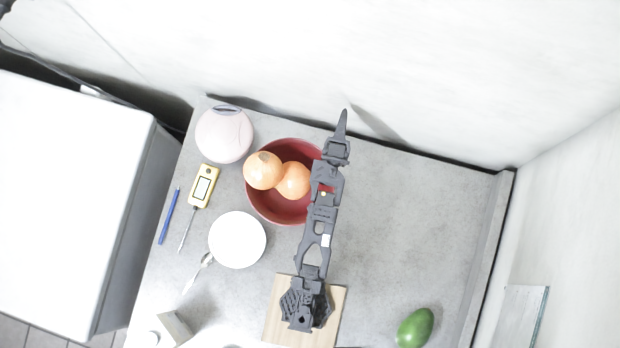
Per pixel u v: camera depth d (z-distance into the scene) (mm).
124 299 1755
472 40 861
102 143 1608
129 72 1648
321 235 1274
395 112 1319
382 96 1234
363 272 1509
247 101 1594
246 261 1469
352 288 1502
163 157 1803
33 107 1626
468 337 1392
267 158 1421
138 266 1818
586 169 1011
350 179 1552
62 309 1523
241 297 1496
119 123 1618
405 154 1565
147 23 1188
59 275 1540
